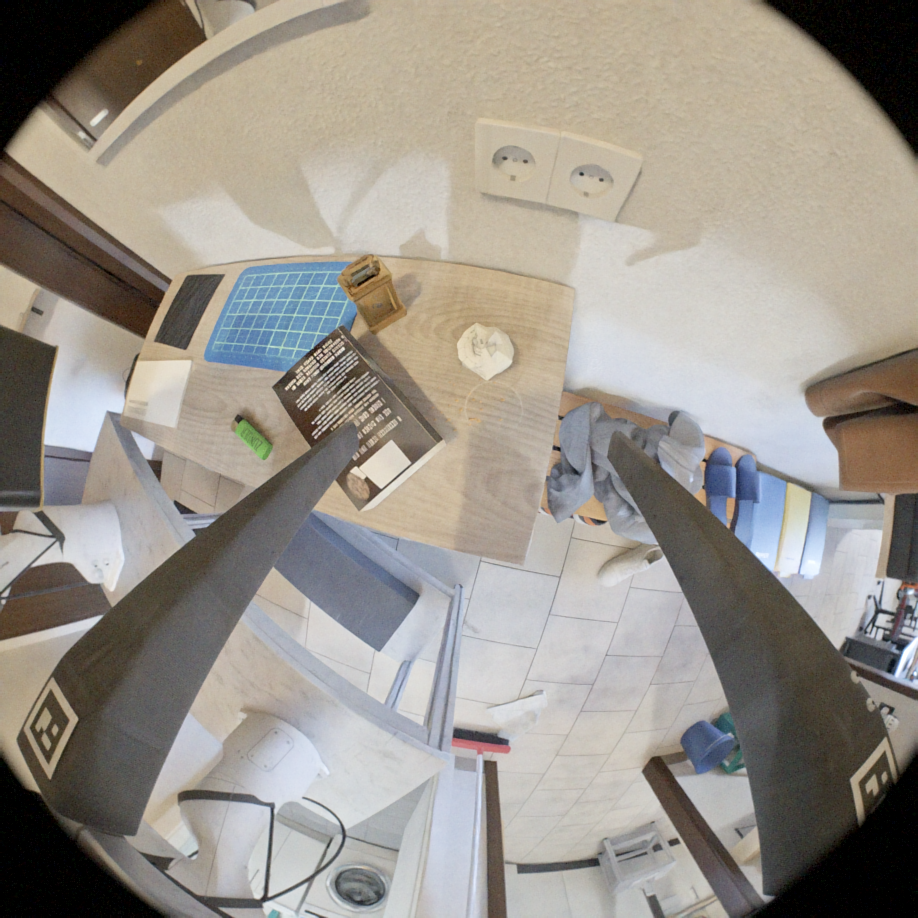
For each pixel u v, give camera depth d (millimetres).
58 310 401
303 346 337
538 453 312
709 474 619
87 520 278
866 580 860
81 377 635
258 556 54
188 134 111
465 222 278
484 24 57
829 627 883
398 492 315
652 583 1077
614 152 137
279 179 216
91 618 661
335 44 67
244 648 316
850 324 132
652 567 1086
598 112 112
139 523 348
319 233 320
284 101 114
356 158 197
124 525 350
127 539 346
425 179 223
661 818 796
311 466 78
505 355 281
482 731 1034
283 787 199
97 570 291
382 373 282
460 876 333
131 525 349
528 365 323
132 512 351
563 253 289
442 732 350
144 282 734
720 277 218
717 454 625
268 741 251
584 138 137
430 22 57
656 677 1014
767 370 314
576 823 877
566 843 838
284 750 252
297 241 338
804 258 122
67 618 490
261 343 343
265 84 89
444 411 322
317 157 191
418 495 314
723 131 74
